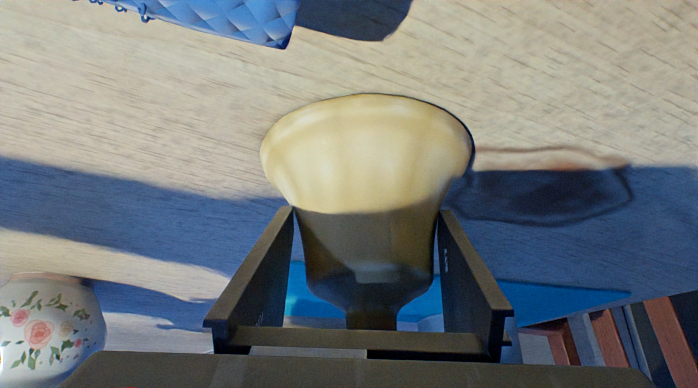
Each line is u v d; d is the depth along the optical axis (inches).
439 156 6.06
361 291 5.57
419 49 4.99
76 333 11.53
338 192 5.73
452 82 5.49
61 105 5.78
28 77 5.30
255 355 3.11
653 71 5.37
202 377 2.88
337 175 5.76
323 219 5.78
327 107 5.64
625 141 6.73
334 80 5.43
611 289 14.62
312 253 5.85
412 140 5.77
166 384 2.81
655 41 4.93
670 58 5.17
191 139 6.51
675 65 5.28
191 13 3.12
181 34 4.75
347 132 5.67
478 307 4.05
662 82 5.55
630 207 8.87
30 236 9.78
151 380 2.84
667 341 30.59
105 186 7.77
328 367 2.99
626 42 4.94
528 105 5.92
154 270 12.09
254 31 3.29
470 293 4.36
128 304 15.51
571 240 10.49
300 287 13.48
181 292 14.18
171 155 6.90
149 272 12.24
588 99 5.82
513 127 6.36
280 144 6.10
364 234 5.52
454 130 6.04
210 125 6.21
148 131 6.32
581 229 9.88
